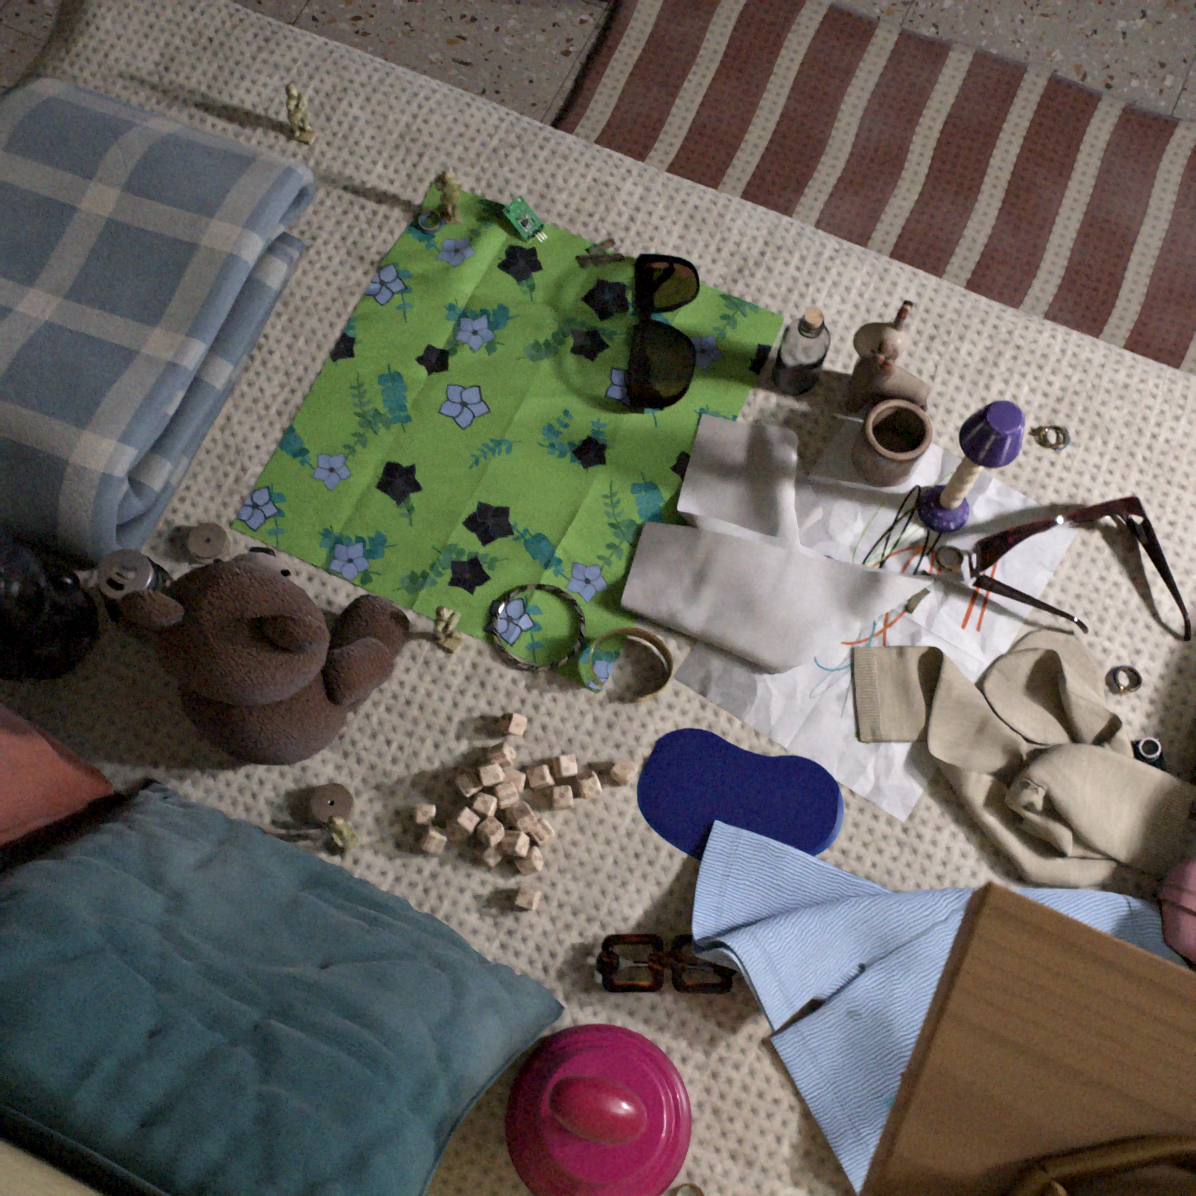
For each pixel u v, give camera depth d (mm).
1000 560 1210
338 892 1036
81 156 1248
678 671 1179
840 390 1265
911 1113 398
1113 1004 407
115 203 1235
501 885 1122
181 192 1234
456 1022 944
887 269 1312
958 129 2071
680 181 1351
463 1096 924
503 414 1258
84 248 1223
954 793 1144
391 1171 819
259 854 1033
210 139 1292
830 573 1197
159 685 1178
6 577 1071
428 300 1296
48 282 1210
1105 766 1126
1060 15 2146
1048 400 1259
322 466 1242
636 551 1210
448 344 1281
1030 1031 405
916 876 1123
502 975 1038
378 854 1131
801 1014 1089
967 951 412
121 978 853
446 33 2142
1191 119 2083
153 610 940
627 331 1285
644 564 1203
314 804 1129
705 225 1321
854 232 2015
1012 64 2106
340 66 1386
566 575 1207
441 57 2127
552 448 1247
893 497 1230
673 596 1189
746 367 1272
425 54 2129
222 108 1369
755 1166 1053
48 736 1091
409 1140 841
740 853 1124
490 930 1111
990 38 2133
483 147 1351
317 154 1351
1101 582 1203
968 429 1090
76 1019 814
